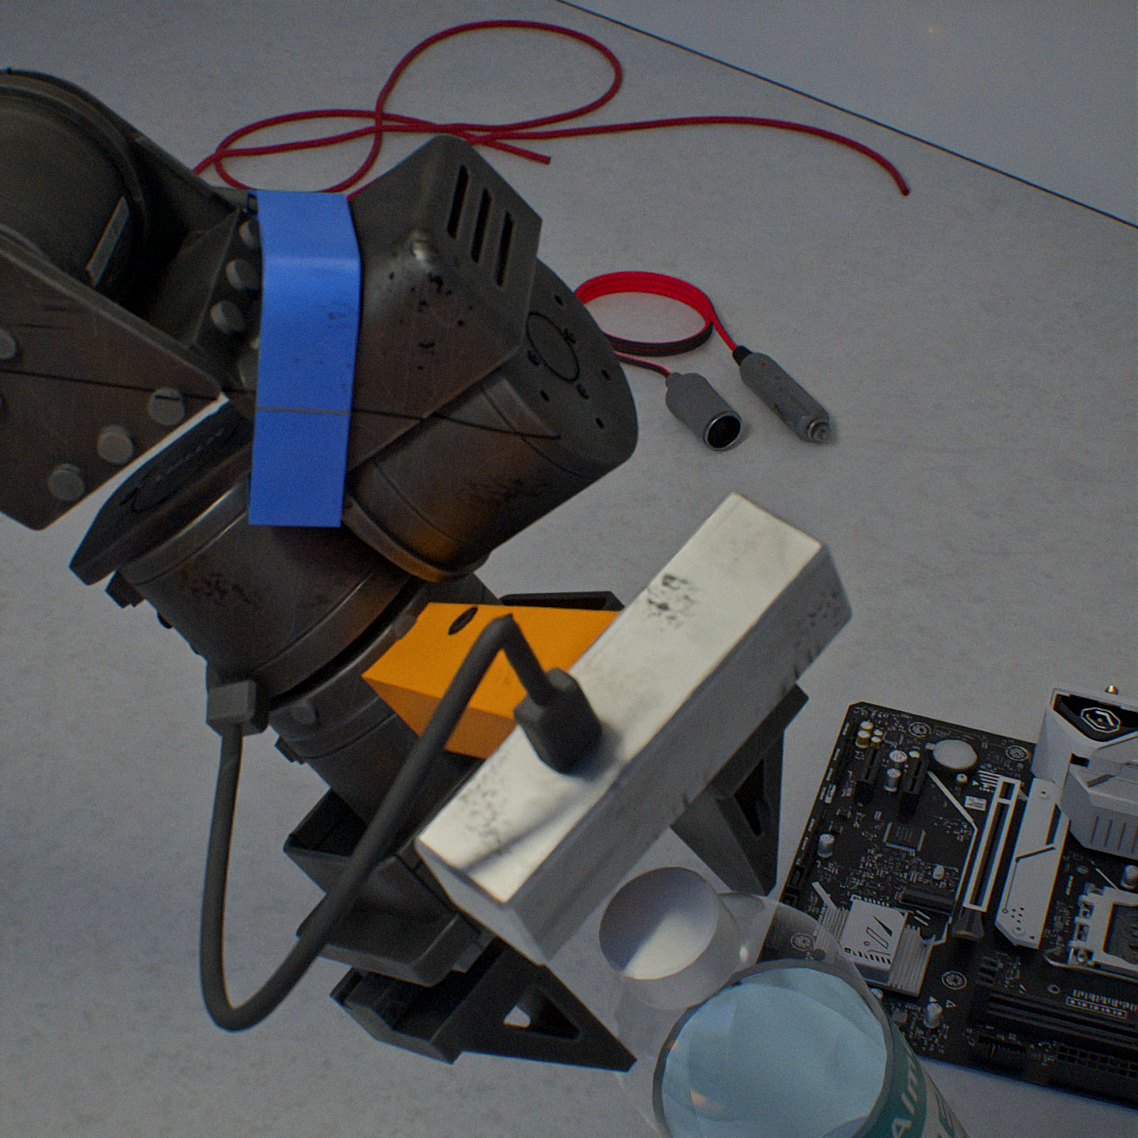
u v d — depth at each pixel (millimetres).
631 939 635
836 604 516
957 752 1250
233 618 595
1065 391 1520
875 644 1325
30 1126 1043
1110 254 1648
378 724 605
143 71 1746
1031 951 1156
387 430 564
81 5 1818
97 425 563
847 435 1468
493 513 577
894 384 1512
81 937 1127
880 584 1363
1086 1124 1084
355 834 657
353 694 601
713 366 1512
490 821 493
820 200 1672
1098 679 1315
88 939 1127
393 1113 1064
